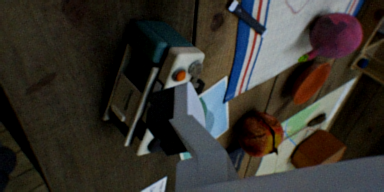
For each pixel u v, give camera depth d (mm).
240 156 693
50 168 376
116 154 438
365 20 648
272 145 596
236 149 661
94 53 317
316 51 536
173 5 343
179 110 107
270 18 473
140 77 331
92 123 373
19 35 264
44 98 313
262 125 588
